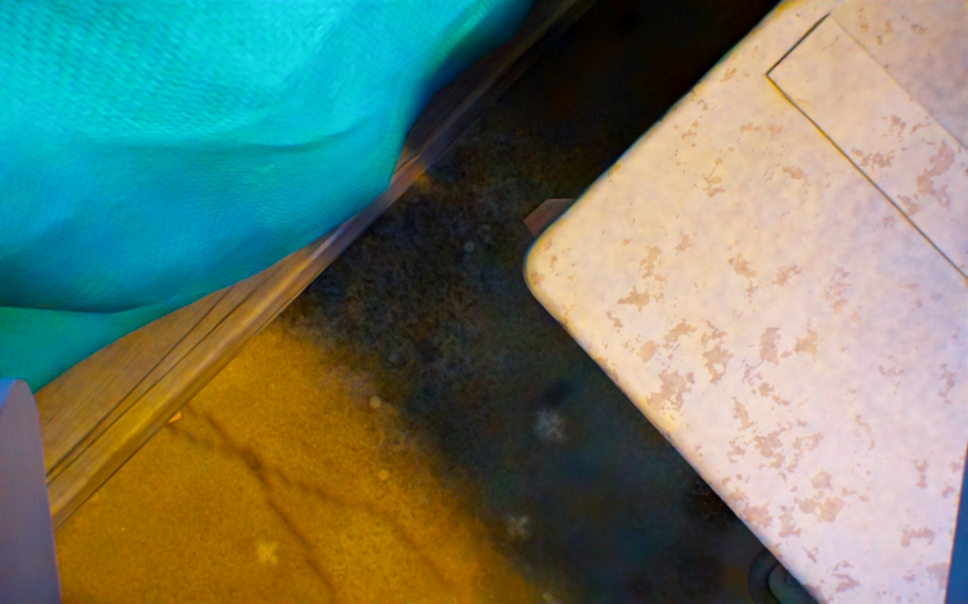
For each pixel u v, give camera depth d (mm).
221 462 1077
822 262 648
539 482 1038
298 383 1070
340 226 894
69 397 916
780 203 652
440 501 1049
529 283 672
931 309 639
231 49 626
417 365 1057
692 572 1017
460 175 1059
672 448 1024
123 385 911
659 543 1022
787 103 654
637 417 1029
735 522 1014
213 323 904
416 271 1061
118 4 607
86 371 916
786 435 647
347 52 661
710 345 654
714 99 659
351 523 1059
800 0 656
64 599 1091
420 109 872
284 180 742
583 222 666
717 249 656
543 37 886
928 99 644
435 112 888
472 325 1052
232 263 828
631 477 1027
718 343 653
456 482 1047
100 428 912
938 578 633
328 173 747
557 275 667
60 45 618
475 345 1050
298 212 797
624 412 1031
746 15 1031
